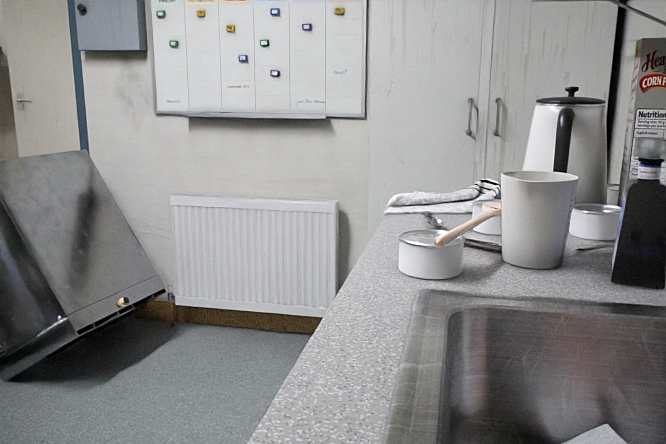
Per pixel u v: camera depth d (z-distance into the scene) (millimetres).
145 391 2286
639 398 645
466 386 673
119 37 2638
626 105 1870
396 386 480
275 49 2570
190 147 2764
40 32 4762
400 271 789
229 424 2067
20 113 4907
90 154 2878
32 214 2230
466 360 669
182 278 2795
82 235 2376
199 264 2755
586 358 651
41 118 4914
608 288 728
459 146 2105
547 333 655
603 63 1952
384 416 442
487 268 805
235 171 2744
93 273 2332
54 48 4788
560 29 1957
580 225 967
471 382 674
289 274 2673
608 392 651
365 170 2618
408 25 2052
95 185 2561
